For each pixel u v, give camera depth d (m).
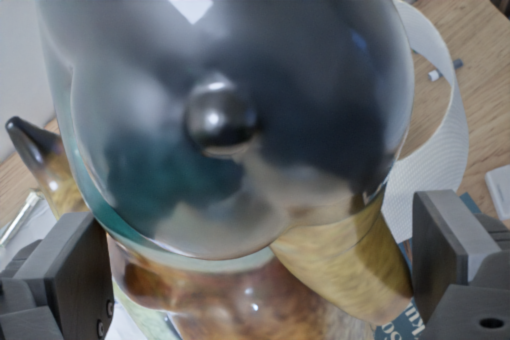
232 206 0.087
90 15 0.080
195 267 0.142
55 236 0.135
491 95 0.918
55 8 0.086
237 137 0.076
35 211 0.611
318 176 0.083
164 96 0.079
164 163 0.082
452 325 0.076
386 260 0.132
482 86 0.922
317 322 0.156
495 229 0.130
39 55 0.550
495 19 0.933
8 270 0.133
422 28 0.631
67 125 0.120
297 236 0.109
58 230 0.138
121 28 0.077
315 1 0.074
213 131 0.076
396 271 0.137
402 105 0.084
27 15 0.504
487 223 0.134
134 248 0.141
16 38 0.516
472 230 0.119
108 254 0.154
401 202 0.637
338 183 0.085
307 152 0.080
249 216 0.089
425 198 0.137
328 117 0.078
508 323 0.075
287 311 0.151
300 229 0.107
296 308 0.152
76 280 0.129
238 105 0.076
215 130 0.076
